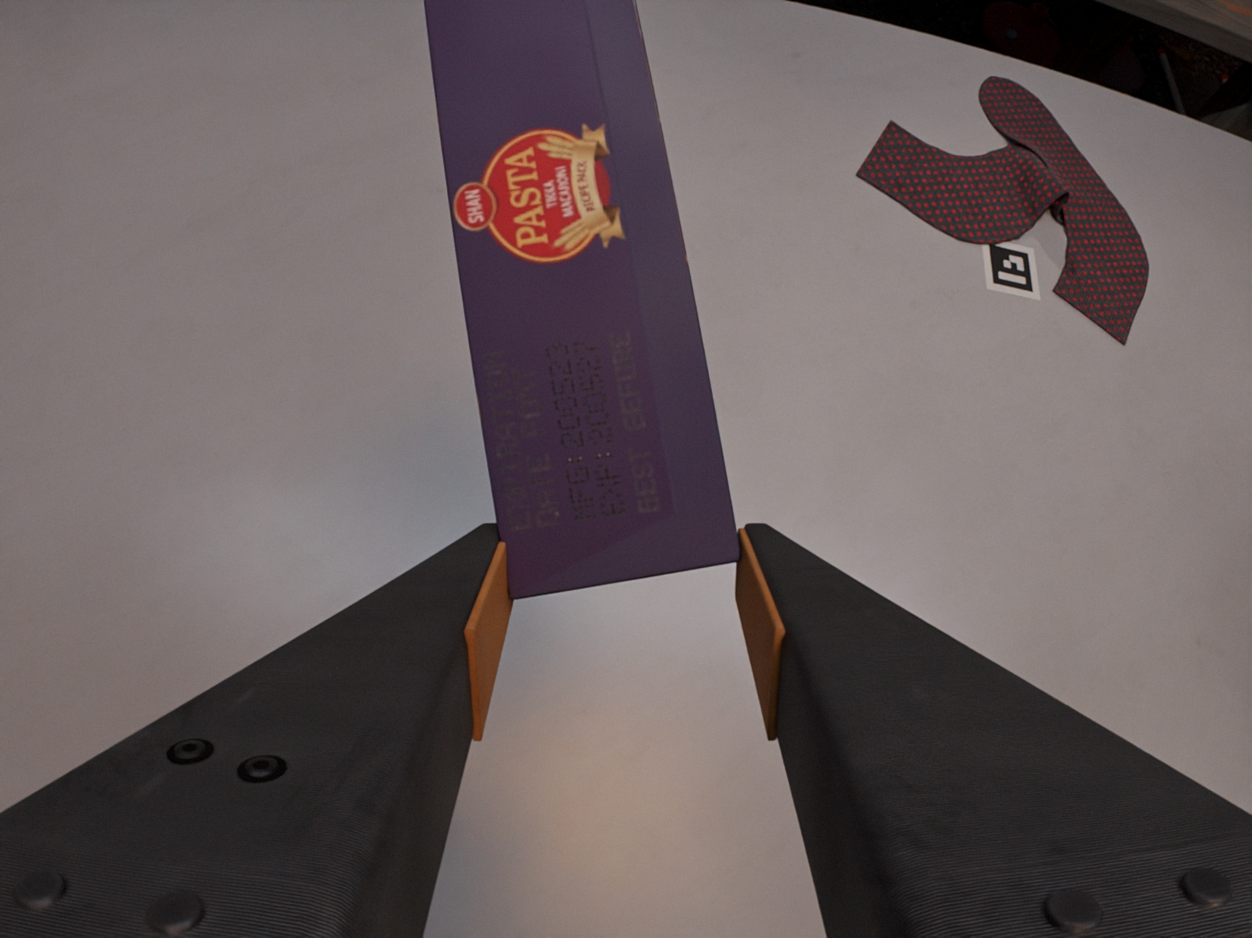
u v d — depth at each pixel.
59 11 0.611
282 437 0.534
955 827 0.072
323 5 0.643
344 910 0.064
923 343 0.623
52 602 0.481
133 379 0.530
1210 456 0.638
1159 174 0.728
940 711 0.092
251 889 0.064
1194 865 0.064
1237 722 0.572
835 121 0.676
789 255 0.629
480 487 0.544
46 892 0.059
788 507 0.570
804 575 0.131
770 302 0.614
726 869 0.496
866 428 0.595
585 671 0.520
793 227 0.637
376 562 0.521
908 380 0.612
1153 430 0.635
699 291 0.608
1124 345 0.654
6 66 0.588
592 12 0.152
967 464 0.599
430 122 0.620
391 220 0.591
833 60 0.698
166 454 0.520
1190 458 0.634
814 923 0.493
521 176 0.151
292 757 0.083
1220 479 0.633
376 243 0.584
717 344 0.598
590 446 0.148
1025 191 0.677
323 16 0.639
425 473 0.541
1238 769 0.561
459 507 0.538
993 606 0.570
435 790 0.094
